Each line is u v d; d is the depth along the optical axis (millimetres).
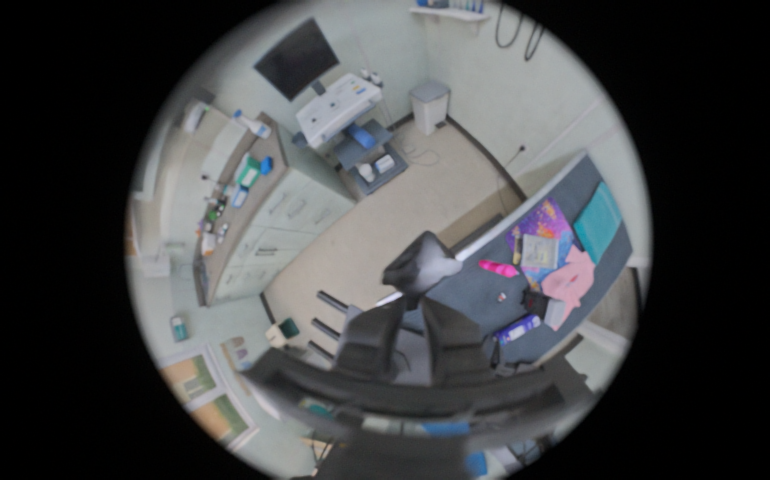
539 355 301
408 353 403
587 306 253
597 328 492
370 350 57
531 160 679
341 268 1440
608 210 220
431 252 100
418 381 385
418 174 1284
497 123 734
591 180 263
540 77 263
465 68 561
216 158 559
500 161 981
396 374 371
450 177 1205
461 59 518
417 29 438
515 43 213
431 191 1246
